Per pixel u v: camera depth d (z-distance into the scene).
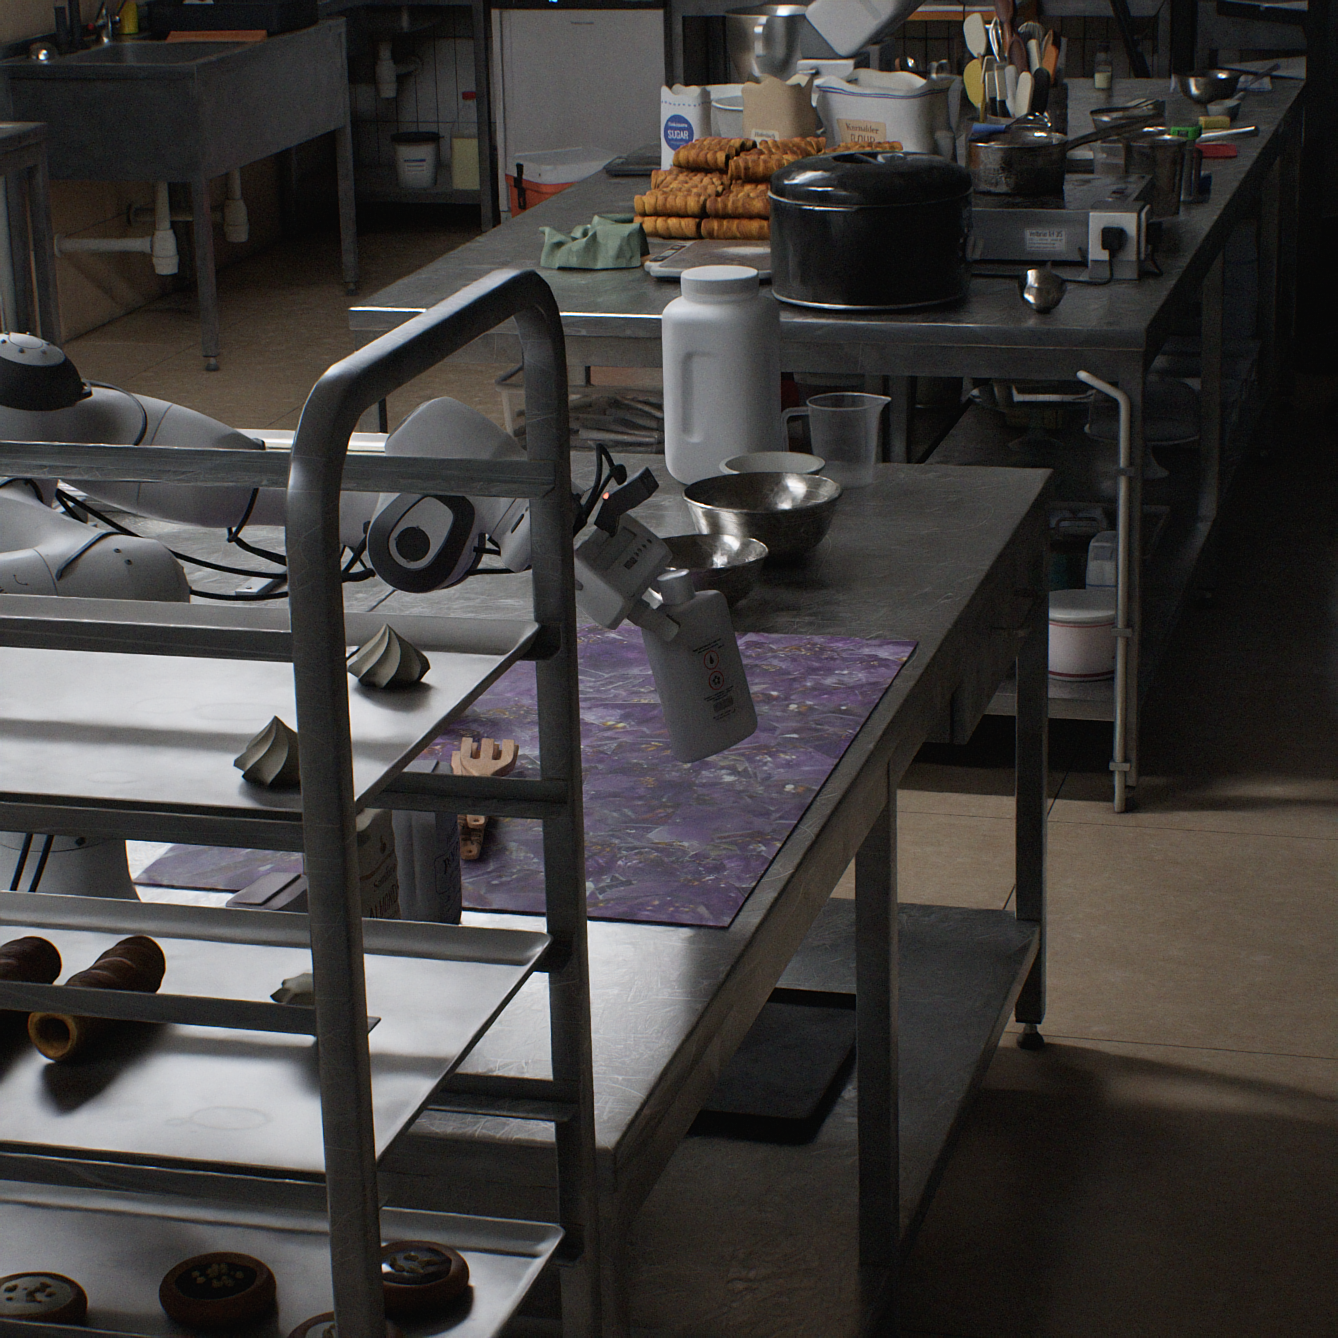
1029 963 4.617
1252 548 7.324
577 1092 2.386
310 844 1.882
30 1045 2.218
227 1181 1.993
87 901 2.435
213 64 9.296
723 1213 3.849
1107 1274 4.103
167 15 10.020
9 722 2.143
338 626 1.850
